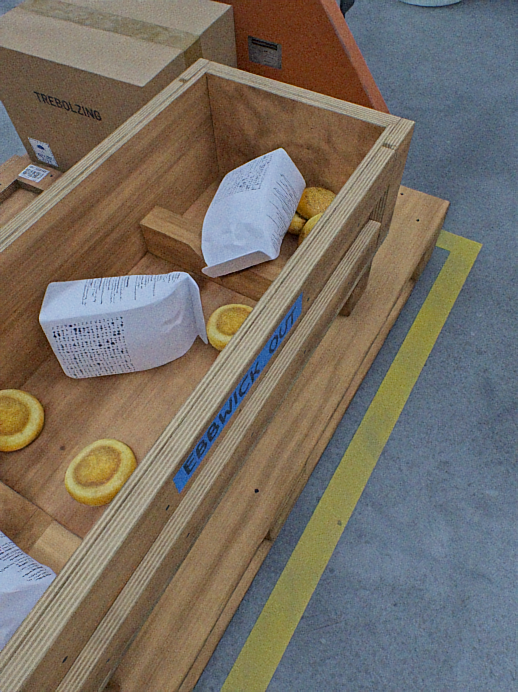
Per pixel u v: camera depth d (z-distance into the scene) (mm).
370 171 566
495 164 1171
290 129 686
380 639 671
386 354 907
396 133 601
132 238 702
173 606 571
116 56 755
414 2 1580
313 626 682
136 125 629
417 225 877
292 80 918
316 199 695
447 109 1291
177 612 568
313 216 695
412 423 834
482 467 791
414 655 660
